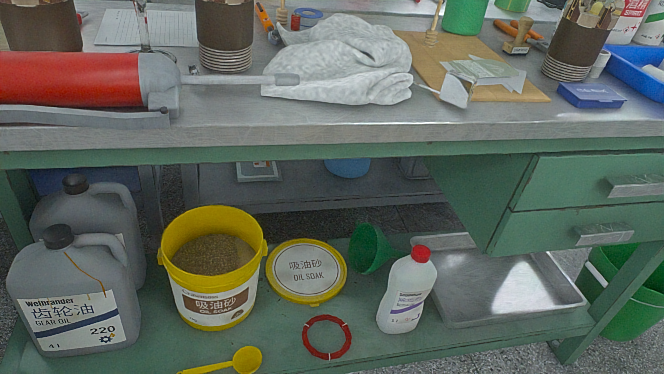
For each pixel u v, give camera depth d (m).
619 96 0.659
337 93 0.540
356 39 0.611
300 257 1.134
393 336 0.999
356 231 1.164
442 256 1.210
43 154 0.486
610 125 0.632
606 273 1.224
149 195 1.233
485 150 0.636
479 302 1.102
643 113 0.658
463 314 1.067
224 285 0.844
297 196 1.365
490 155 0.792
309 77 0.576
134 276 0.976
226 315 0.921
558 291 1.161
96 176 1.285
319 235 1.499
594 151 0.709
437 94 0.610
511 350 1.242
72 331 0.823
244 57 0.586
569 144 0.668
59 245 0.731
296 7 0.971
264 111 0.523
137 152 0.511
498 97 0.627
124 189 0.875
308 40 0.703
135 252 0.944
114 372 0.857
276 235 1.473
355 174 1.468
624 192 0.735
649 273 0.994
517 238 0.794
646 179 0.747
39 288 0.740
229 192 1.340
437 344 0.997
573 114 0.625
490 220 0.801
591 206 0.788
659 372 1.247
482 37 0.840
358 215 1.603
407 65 0.622
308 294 1.047
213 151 0.533
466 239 1.235
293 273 1.091
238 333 0.956
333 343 0.966
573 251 1.598
